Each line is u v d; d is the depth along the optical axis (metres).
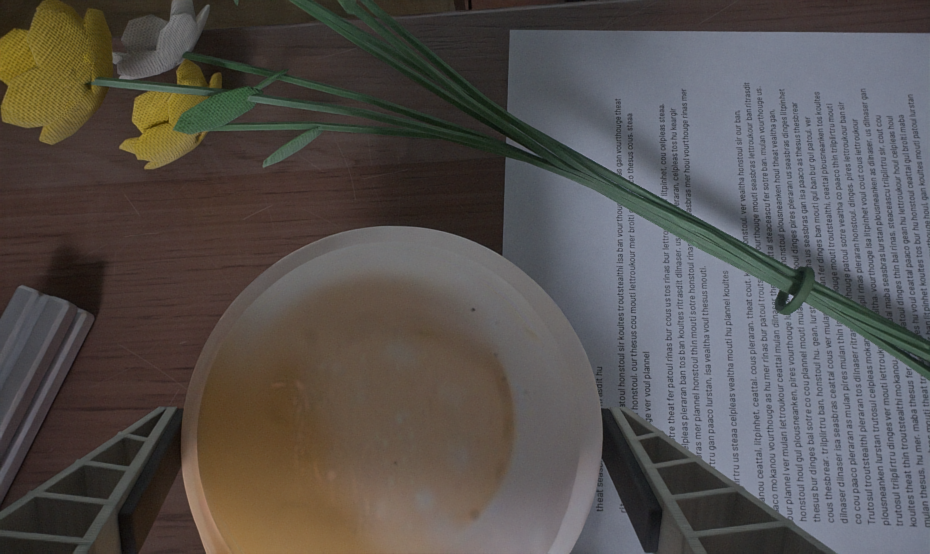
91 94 0.241
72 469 0.121
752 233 0.286
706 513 0.120
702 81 0.306
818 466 0.261
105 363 0.285
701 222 0.259
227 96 0.242
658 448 0.138
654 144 0.299
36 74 0.224
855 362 0.271
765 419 0.267
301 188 0.302
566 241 0.289
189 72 0.276
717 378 0.272
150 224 0.301
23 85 0.223
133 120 0.268
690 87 0.305
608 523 0.260
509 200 0.295
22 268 0.298
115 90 0.319
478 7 1.214
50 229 0.302
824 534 0.255
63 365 0.279
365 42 0.276
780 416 0.267
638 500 0.123
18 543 0.105
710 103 0.303
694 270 0.283
